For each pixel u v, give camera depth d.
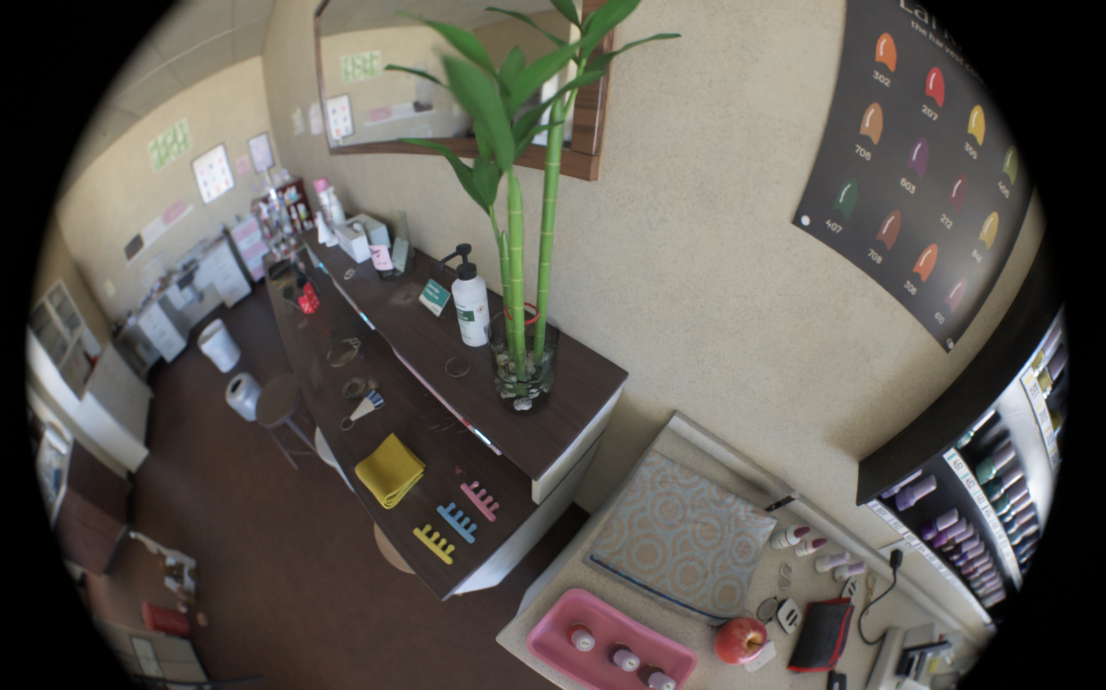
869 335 0.193
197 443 1.100
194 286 1.680
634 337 0.451
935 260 0.095
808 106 0.122
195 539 0.701
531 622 0.291
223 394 1.401
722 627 0.252
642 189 0.300
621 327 0.458
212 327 1.435
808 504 0.348
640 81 0.209
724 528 0.367
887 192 0.110
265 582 0.750
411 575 0.969
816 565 0.295
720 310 0.325
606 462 0.757
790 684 0.165
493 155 0.376
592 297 0.461
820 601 0.247
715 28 0.120
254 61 0.823
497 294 0.628
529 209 0.431
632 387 0.522
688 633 0.270
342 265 0.720
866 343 0.199
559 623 0.289
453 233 0.606
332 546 0.979
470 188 0.269
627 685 0.225
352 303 0.678
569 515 1.202
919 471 0.145
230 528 0.854
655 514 0.388
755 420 0.370
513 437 0.416
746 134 0.184
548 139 0.203
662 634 0.274
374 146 0.560
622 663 0.206
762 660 0.207
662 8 0.129
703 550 0.347
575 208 0.378
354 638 0.721
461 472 0.562
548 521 0.904
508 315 0.341
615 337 0.479
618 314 0.446
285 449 1.079
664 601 0.304
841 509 0.304
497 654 0.788
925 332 0.132
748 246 0.256
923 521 0.151
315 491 1.133
